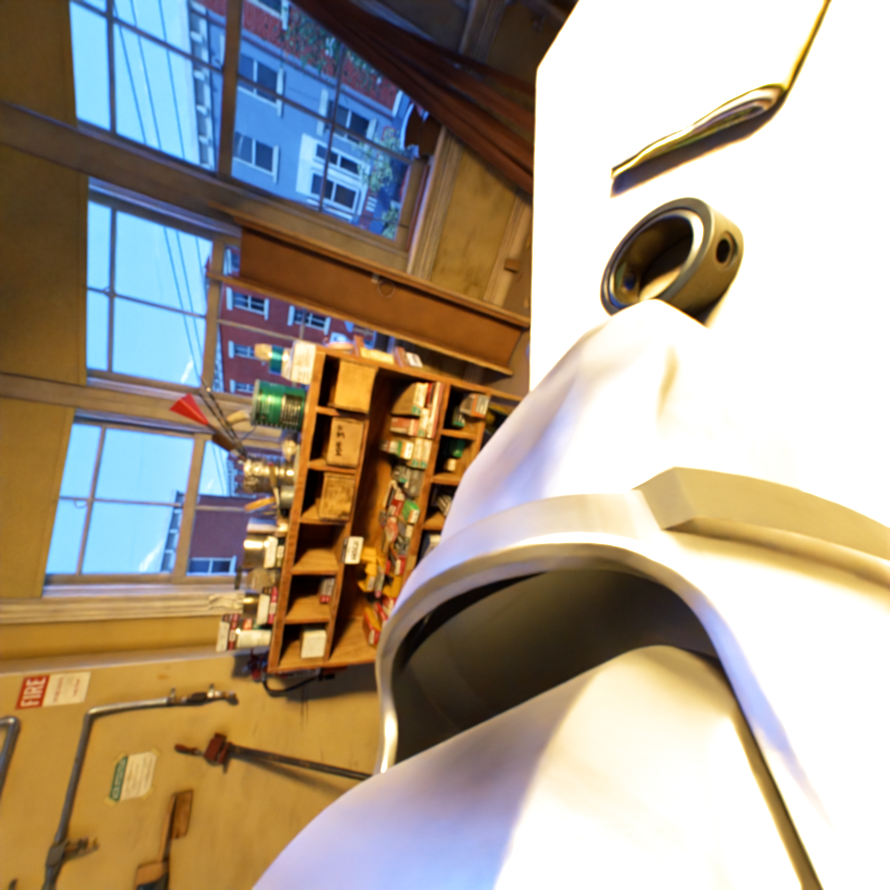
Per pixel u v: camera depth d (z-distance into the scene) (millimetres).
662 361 53
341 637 1560
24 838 1255
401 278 1726
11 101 1287
